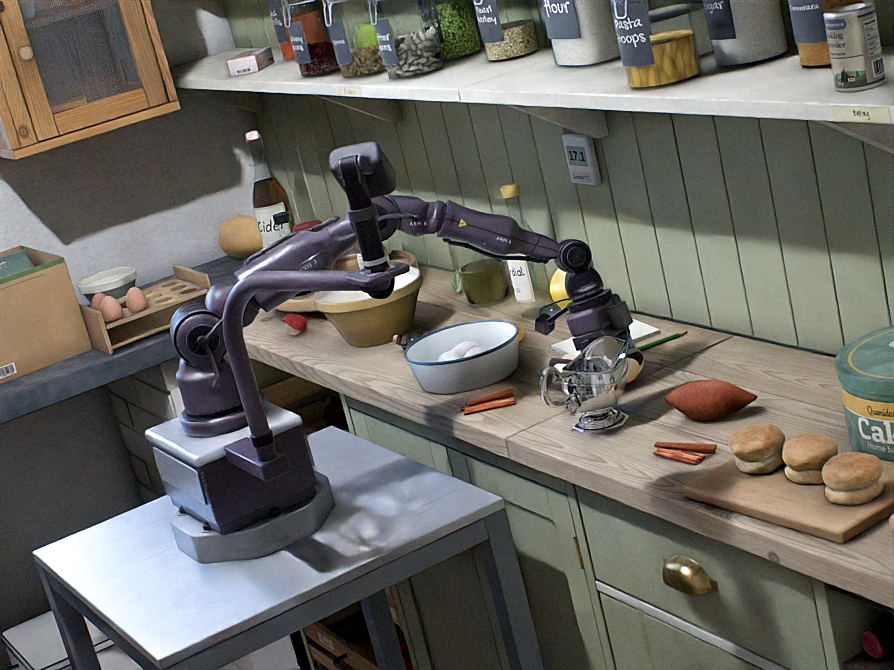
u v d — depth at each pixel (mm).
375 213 1940
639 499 2104
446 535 2331
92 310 3279
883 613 1924
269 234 3556
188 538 2391
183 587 2323
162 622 2229
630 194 2667
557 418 2392
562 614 2475
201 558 2383
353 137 3462
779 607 1961
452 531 2331
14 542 3737
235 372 2185
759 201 2394
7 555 3734
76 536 2605
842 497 1868
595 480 2184
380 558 2276
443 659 2945
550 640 2542
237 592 2266
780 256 2398
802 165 2286
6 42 3277
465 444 2536
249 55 3287
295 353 3001
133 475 3860
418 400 2604
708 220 2514
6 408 3171
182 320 2339
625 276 2765
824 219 2288
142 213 3774
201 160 3827
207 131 3824
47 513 3767
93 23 3634
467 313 2996
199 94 3800
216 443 2335
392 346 2907
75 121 3366
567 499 2320
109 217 3735
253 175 3899
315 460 2684
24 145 3319
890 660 1881
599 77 2325
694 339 2581
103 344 3289
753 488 1974
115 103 3403
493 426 2420
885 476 1924
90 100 3384
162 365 3365
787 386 2307
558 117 2603
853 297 2293
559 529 2372
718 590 2064
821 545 1836
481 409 2486
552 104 2305
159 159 3775
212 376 2351
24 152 3322
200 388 2355
